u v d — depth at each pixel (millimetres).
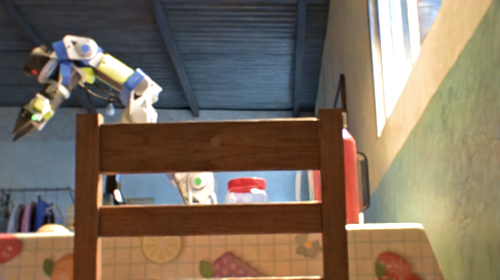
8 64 5210
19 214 5480
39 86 5647
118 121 6037
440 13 1394
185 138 1086
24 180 5944
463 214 1273
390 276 1356
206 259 1385
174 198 5843
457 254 1325
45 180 5934
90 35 4649
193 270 1378
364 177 1632
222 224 1065
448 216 1385
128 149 1085
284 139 1084
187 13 4305
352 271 1360
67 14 4357
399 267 1362
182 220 1067
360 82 2745
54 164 5968
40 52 1686
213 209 1069
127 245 1400
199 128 1088
